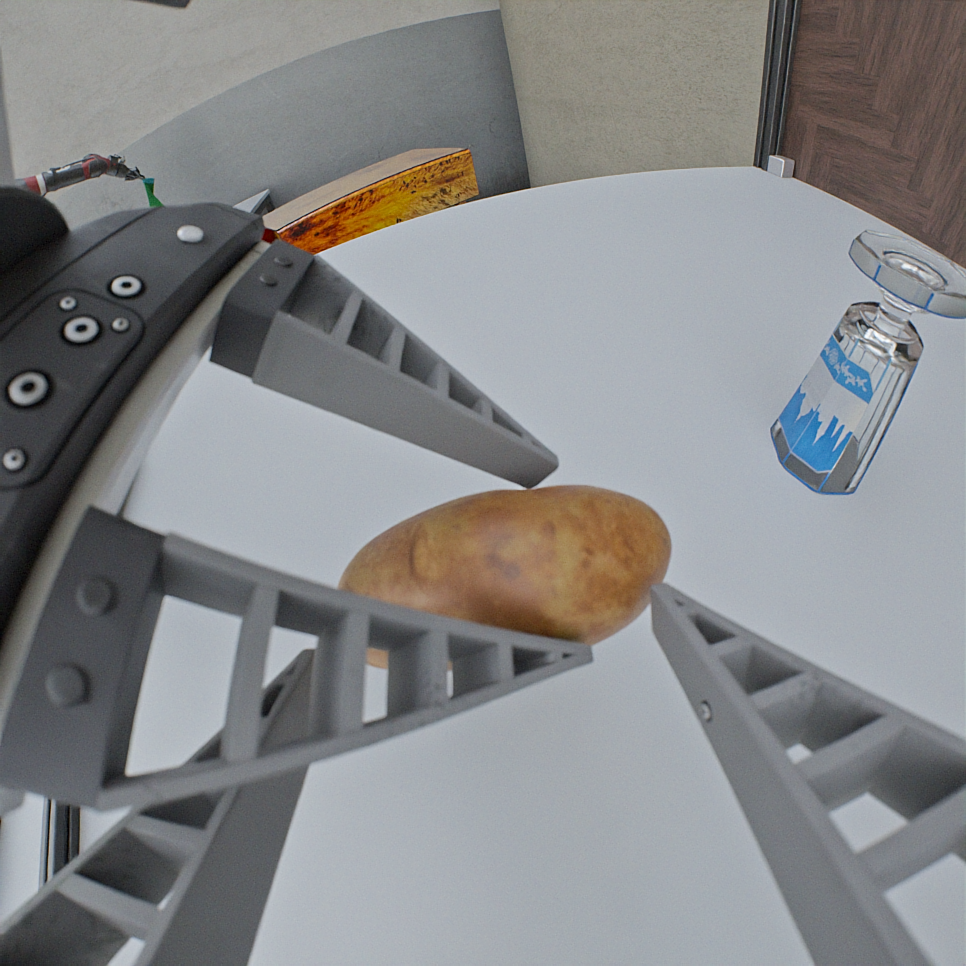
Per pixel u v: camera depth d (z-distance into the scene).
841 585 0.170
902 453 0.200
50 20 0.878
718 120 0.882
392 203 1.534
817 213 0.429
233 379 0.403
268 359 0.086
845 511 0.192
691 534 0.211
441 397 0.099
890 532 0.176
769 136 0.502
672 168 1.222
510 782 0.160
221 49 1.398
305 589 0.055
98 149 1.527
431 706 0.057
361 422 0.103
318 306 0.107
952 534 0.160
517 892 0.128
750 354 0.279
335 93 1.845
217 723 0.195
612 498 0.099
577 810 0.146
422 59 1.794
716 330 0.301
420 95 1.989
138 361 0.054
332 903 0.132
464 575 0.090
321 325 0.110
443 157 1.526
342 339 0.088
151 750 0.187
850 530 0.185
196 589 0.053
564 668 0.078
